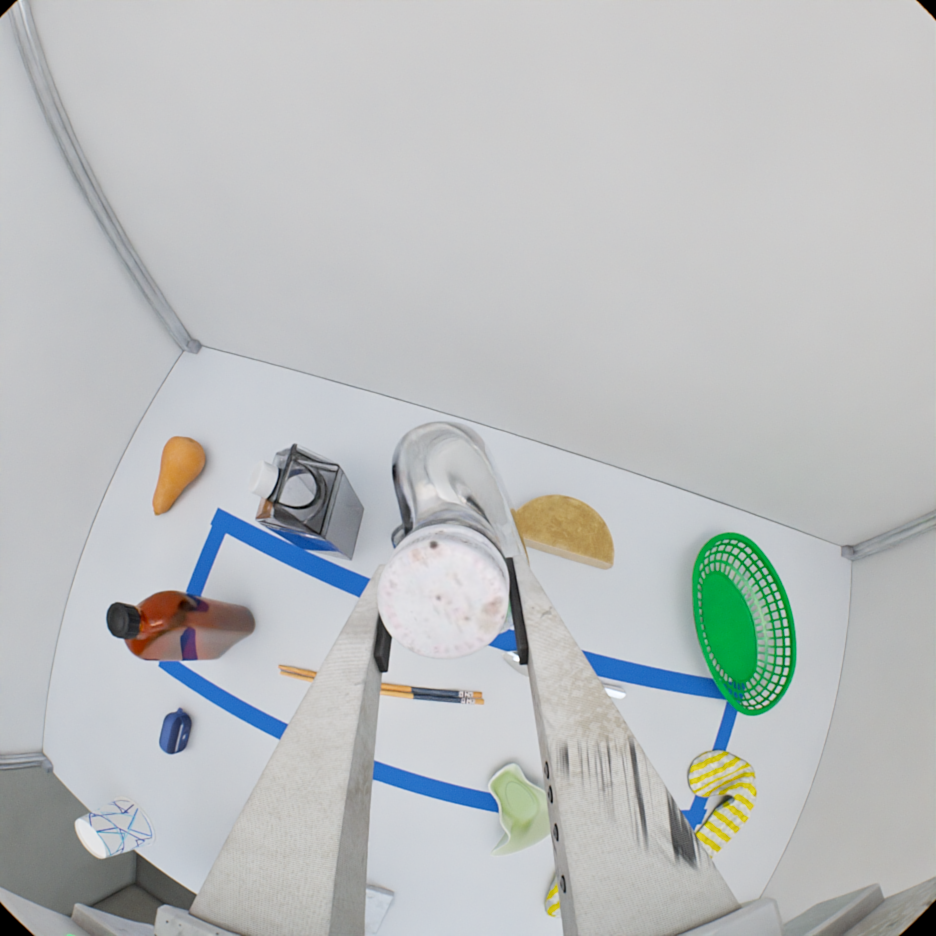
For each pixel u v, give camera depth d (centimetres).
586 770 5.3
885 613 36.8
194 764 35.4
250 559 47.5
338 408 56.3
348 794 5.2
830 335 23.1
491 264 31.5
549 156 21.3
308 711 6.8
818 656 43.1
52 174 21.0
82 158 23.2
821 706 39.6
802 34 6.6
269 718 39.7
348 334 46.5
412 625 8.4
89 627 40.7
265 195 29.4
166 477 46.0
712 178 18.1
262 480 34.0
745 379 31.8
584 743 5.8
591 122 18.1
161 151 24.4
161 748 32.1
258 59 16.5
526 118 19.2
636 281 28.0
